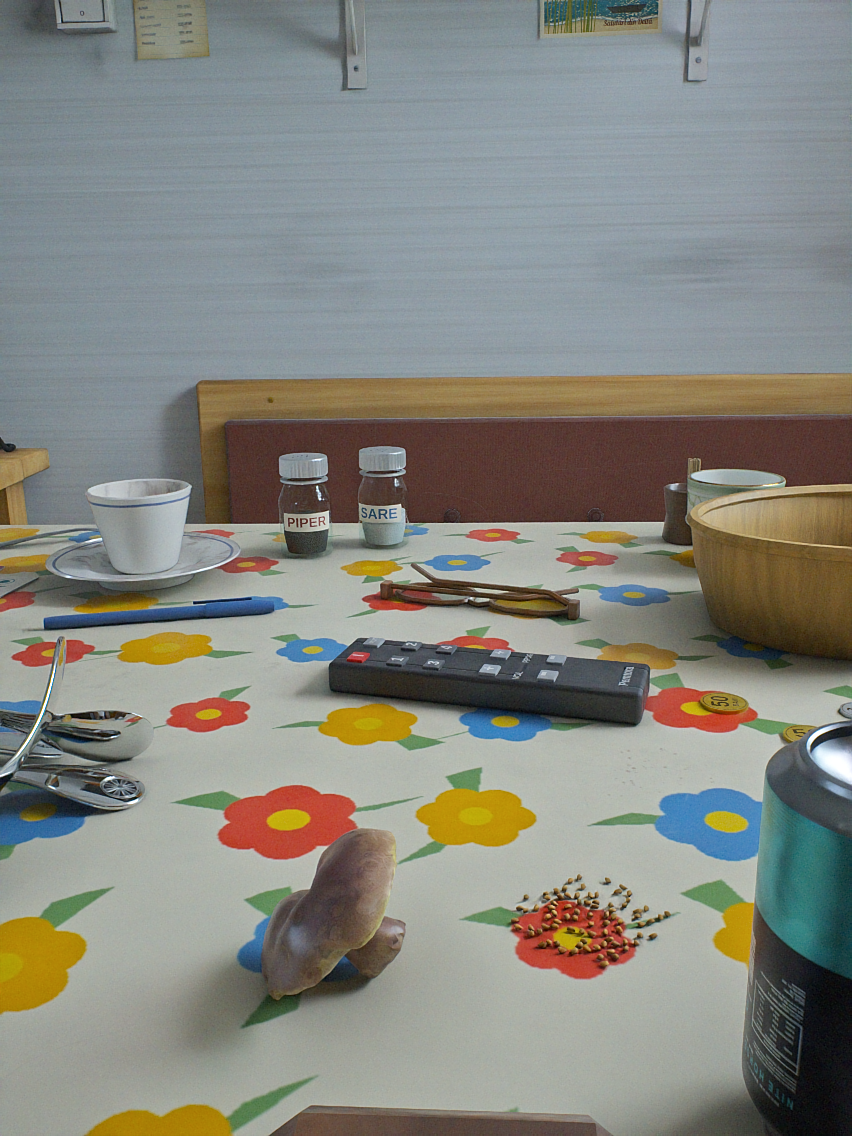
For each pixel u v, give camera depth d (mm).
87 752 458
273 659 594
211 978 321
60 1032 298
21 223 1342
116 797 426
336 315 1356
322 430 1341
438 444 1340
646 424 1321
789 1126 237
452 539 866
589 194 1302
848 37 1242
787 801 226
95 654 606
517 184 1303
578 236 1316
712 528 594
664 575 751
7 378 1397
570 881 367
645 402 1335
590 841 396
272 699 536
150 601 707
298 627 649
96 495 750
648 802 425
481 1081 278
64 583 754
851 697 528
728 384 1325
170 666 585
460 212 1315
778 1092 239
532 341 1354
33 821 417
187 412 1399
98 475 1428
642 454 1332
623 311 1339
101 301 1364
